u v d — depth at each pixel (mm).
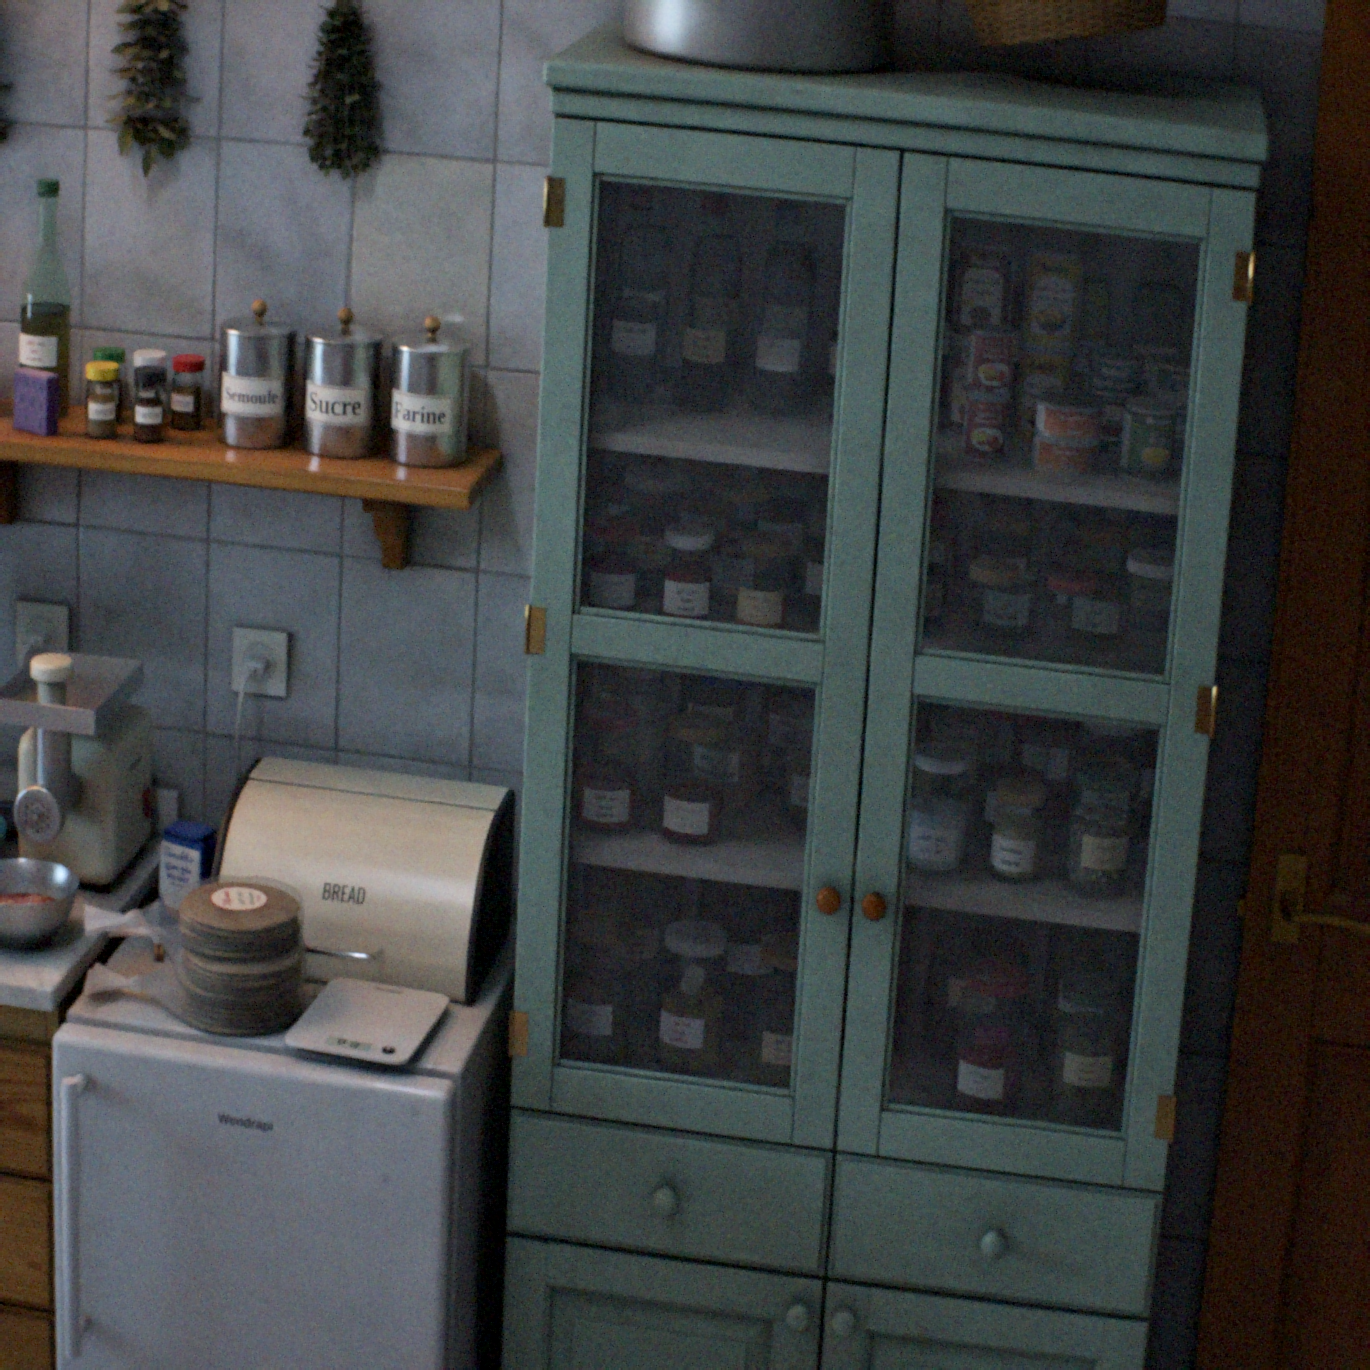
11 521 4646
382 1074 4125
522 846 4178
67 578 4679
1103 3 3939
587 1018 4335
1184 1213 4645
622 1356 4329
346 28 4396
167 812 4718
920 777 4088
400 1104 4098
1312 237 4160
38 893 4391
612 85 3917
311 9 4428
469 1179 4265
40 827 4368
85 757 4453
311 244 4507
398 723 4653
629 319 4204
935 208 3906
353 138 4440
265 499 4604
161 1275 4211
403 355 4380
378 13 4415
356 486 4345
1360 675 4290
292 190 4493
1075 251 4153
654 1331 4313
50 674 4351
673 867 4193
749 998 4192
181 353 4572
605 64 3917
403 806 4444
